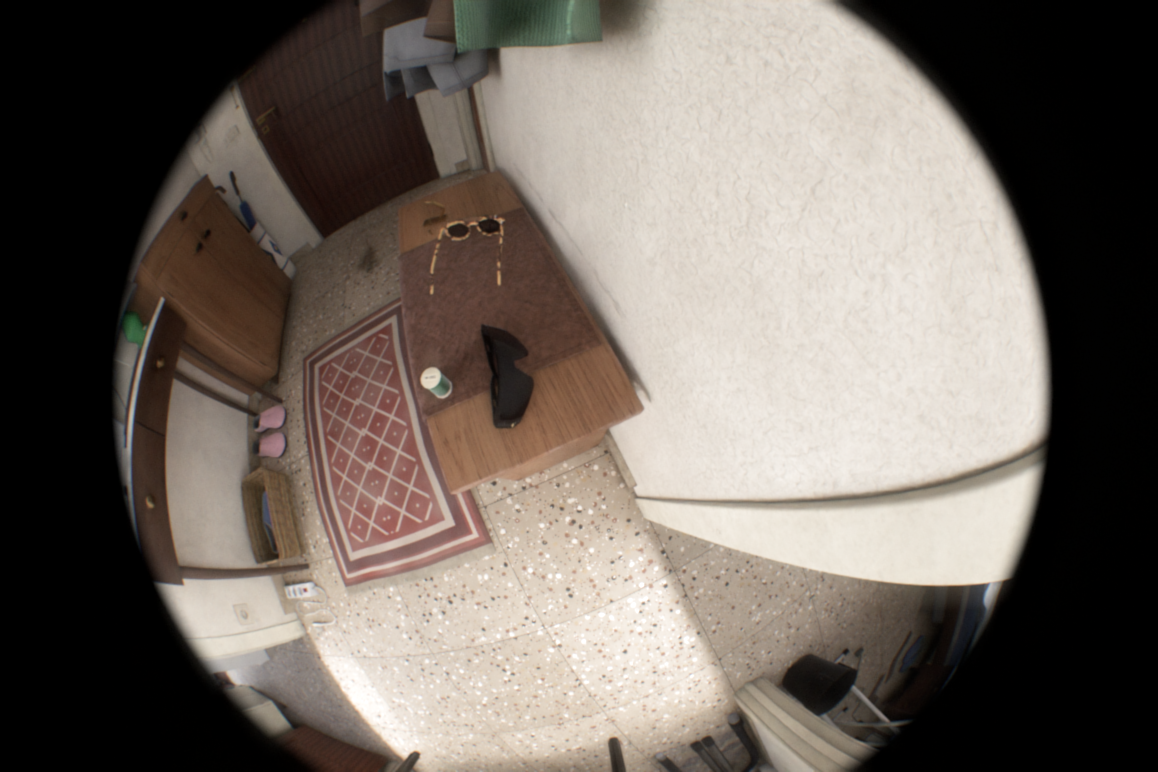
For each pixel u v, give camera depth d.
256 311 0.675
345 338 0.904
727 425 0.241
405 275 0.447
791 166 0.083
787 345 0.144
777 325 0.146
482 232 0.467
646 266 0.259
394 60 0.151
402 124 0.852
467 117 0.962
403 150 1.009
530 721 0.481
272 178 0.568
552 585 0.671
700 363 0.247
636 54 0.101
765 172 0.099
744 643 0.584
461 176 1.293
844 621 0.552
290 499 0.670
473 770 0.315
